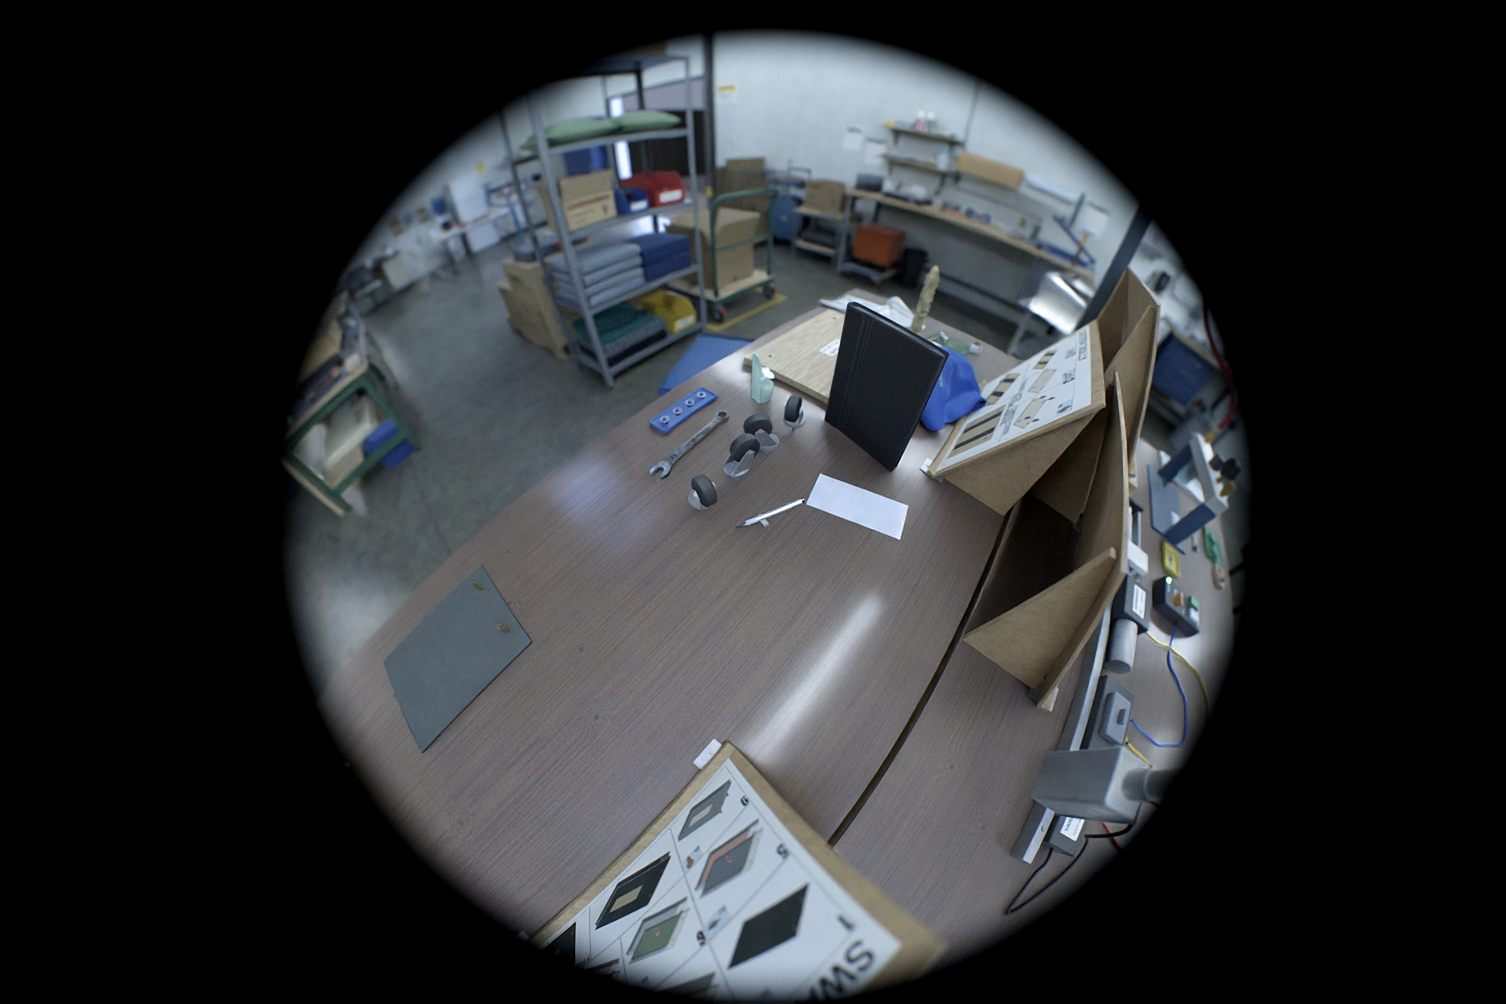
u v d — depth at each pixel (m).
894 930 0.117
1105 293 0.593
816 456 0.663
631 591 0.503
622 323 2.074
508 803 0.324
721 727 0.406
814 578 0.525
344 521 1.490
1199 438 0.550
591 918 0.235
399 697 0.370
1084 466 0.518
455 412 2.030
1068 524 0.596
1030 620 0.352
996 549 0.569
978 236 2.730
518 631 0.453
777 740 0.399
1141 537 0.583
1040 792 0.226
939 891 0.285
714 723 0.409
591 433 1.891
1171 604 0.457
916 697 0.429
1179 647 0.439
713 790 0.336
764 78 2.510
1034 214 2.229
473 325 2.837
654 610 0.489
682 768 0.376
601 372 2.044
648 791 0.357
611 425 1.928
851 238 3.602
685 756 0.384
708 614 0.489
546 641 0.452
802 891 0.172
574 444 1.841
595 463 0.641
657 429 0.694
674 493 0.605
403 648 0.413
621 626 0.473
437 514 1.553
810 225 3.774
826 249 3.386
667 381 1.656
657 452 0.658
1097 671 0.406
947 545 0.563
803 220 3.488
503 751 0.361
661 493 0.605
